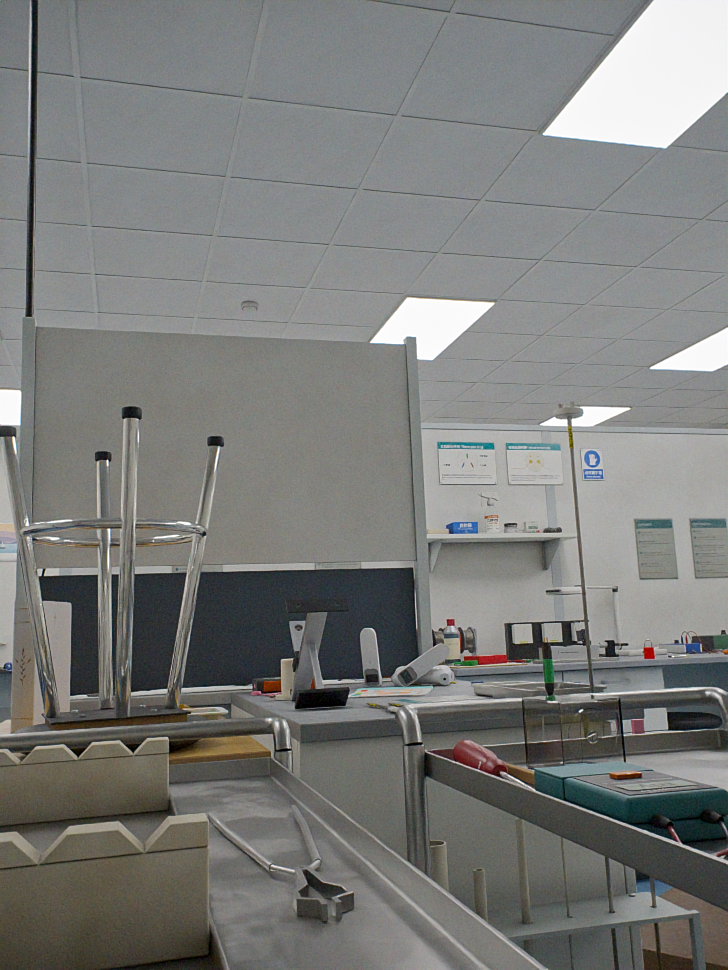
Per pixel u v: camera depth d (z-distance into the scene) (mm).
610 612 4469
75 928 487
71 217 4281
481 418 8707
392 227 4516
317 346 2336
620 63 3256
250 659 2178
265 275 5050
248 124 3564
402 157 3856
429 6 2939
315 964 491
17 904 482
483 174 4029
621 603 4493
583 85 3376
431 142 3748
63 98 3354
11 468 1334
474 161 3914
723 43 3174
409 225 4501
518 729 1369
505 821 1339
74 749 1200
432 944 514
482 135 3712
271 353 2300
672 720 3792
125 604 1256
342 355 2349
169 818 524
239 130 3596
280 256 4806
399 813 1301
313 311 5642
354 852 732
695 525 4675
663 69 3304
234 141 3673
